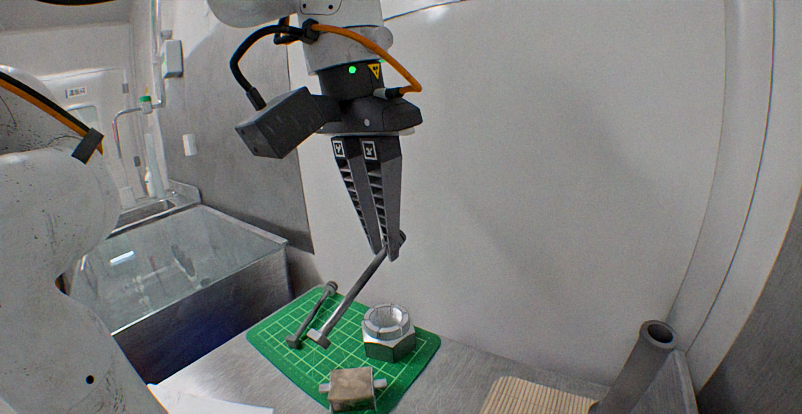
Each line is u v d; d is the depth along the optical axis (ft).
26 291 0.226
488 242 1.224
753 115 0.436
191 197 3.617
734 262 0.537
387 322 1.271
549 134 0.932
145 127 5.709
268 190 2.180
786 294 0.284
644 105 0.698
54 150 0.359
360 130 0.735
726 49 0.450
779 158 0.350
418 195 1.361
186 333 1.403
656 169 0.736
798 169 0.283
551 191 0.994
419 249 1.467
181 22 2.553
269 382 1.008
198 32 2.290
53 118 0.391
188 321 1.413
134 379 0.466
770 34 0.304
